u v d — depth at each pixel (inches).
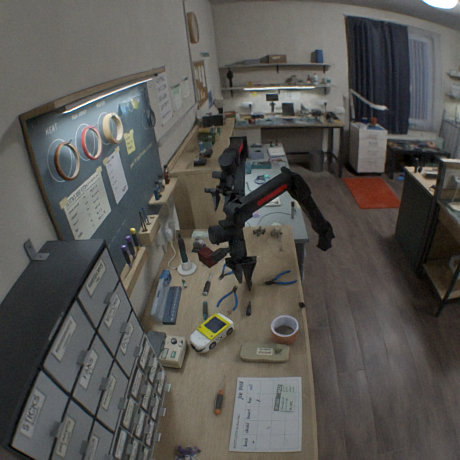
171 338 35.83
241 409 28.43
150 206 47.22
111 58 33.19
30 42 17.35
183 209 60.44
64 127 23.96
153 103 50.57
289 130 168.32
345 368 64.91
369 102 136.09
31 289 17.14
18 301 16.11
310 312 82.88
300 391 29.41
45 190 21.66
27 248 19.64
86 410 15.72
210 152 60.74
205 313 40.89
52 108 17.79
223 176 45.54
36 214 21.27
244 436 25.44
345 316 79.34
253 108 163.07
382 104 148.33
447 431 39.87
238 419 27.36
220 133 74.72
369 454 43.17
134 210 40.87
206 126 79.62
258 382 31.28
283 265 48.62
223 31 139.00
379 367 62.60
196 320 40.71
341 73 145.60
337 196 138.51
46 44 19.65
